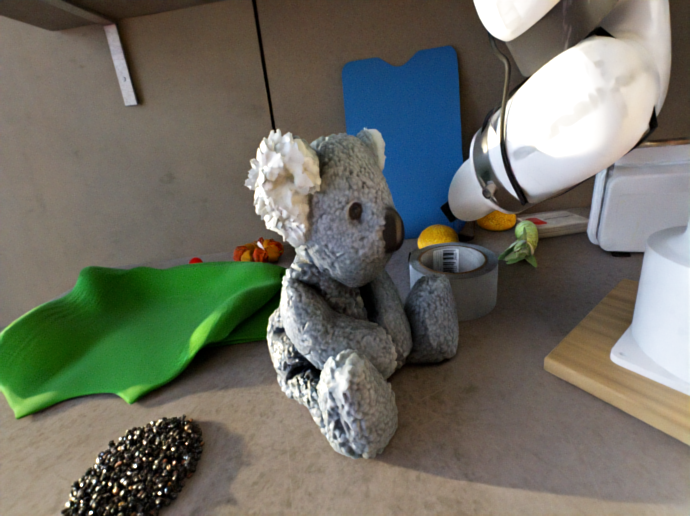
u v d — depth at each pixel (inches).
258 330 15.16
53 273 29.22
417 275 14.70
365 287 12.12
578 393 9.77
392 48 23.31
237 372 12.88
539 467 7.95
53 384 13.35
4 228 28.07
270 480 8.58
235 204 26.95
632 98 7.27
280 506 7.94
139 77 24.29
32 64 24.21
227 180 26.38
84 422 11.49
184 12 22.97
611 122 7.31
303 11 22.78
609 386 9.25
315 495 8.06
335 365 8.17
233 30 23.23
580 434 8.58
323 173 9.07
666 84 8.47
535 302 14.55
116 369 13.55
